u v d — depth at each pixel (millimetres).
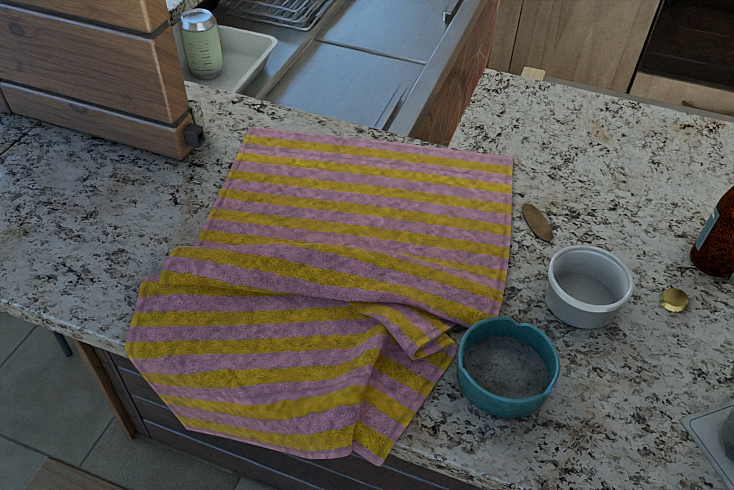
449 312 706
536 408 642
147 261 769
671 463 616
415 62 1345
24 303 724
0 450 1725
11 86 903
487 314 712
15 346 1941
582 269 759
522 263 779
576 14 2442
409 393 655
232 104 979
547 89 1320
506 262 775
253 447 1528
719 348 704
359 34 1412
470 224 816
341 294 716
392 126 1174
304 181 863
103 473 1690
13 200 832
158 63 774
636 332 716
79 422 1783
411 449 621
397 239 796
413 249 786
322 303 729
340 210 828
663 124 1250
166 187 854
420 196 848
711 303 745
